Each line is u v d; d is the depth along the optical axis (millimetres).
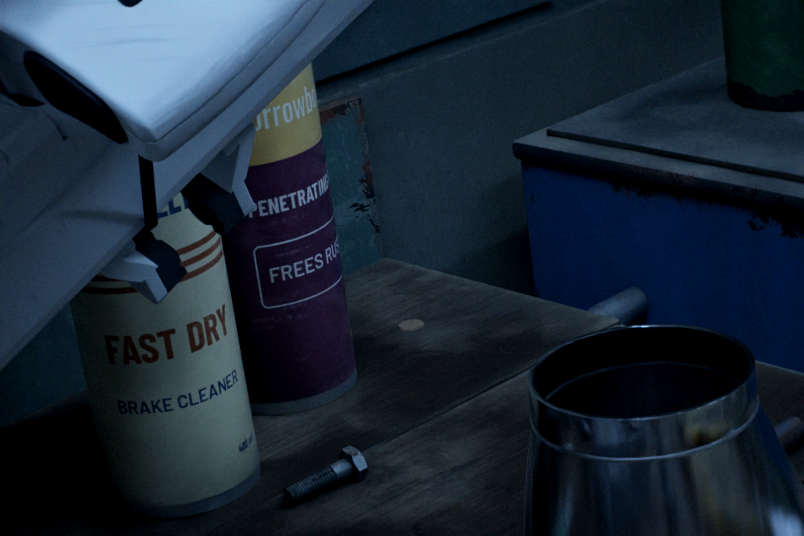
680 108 1070
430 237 1086
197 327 762
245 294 847
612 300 1024
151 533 775
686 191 981
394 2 1034
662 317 1029
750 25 1031
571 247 1065
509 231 1128
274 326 851
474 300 966
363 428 843
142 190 568
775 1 1017
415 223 1076
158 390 764
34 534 786
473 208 1104
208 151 591
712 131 1023
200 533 770
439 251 1092
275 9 468
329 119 1000
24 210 545
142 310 751
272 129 822
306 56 604
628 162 1007
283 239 839
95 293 753
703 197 979
